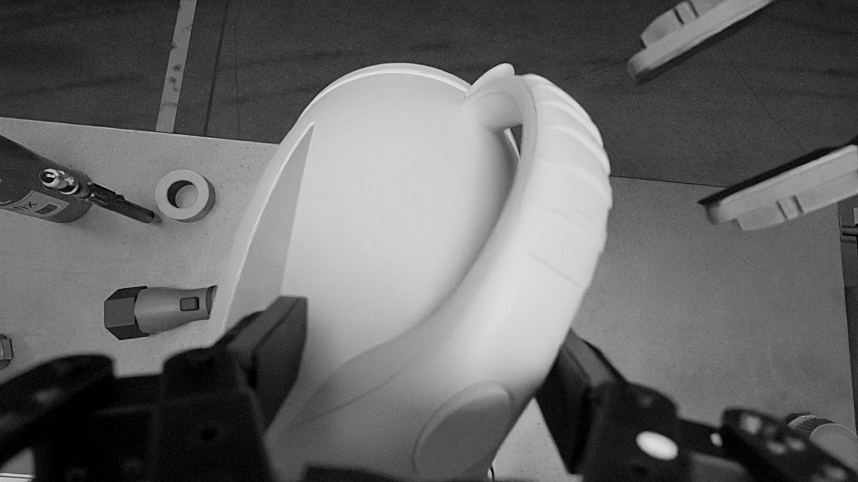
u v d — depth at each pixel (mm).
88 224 512
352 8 1458
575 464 92
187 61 1390
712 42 140
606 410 76
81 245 507
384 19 1459
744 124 1485
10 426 58
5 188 409
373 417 103
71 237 508
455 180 177
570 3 1516
